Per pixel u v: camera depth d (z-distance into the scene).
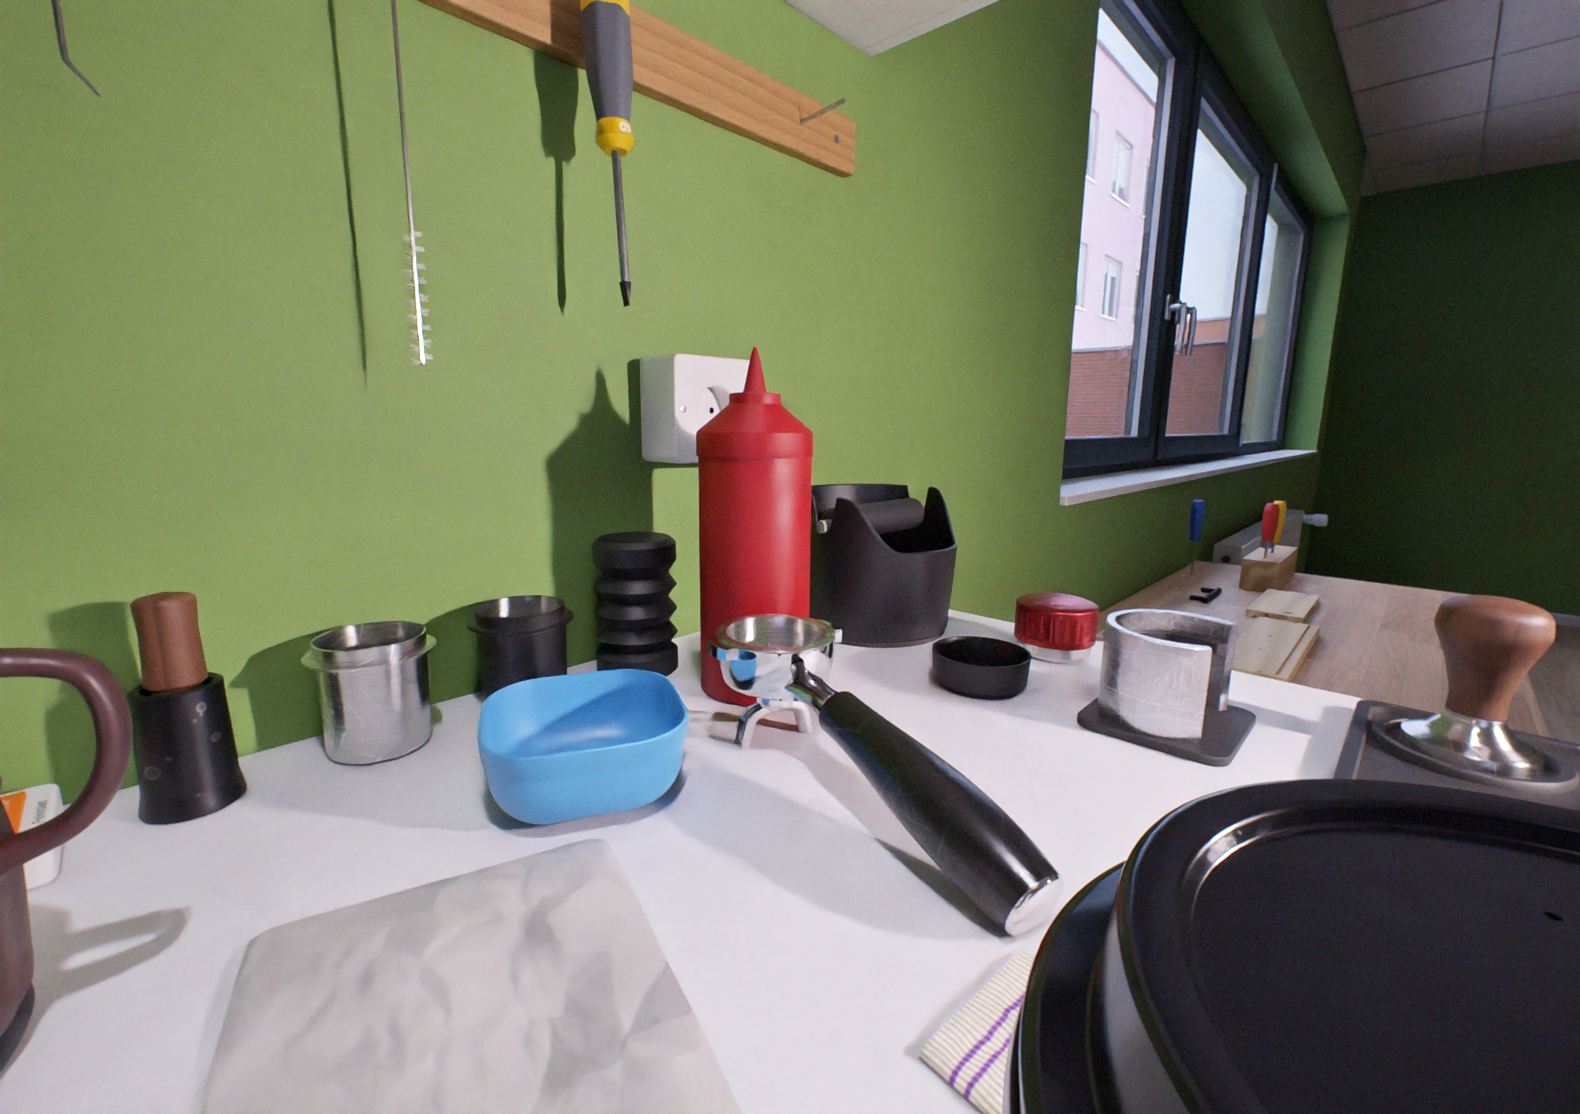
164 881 0.282
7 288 0.303
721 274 0.591
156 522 0.348
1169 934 0.054
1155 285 1.861
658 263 0.544
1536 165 3.678
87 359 0.323
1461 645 0.373
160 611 0.313
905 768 0.294
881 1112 0.190
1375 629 1.260
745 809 0.337
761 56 0.592
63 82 0.307
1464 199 3.894
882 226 0.742
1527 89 2.857
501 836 0.314
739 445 0.428
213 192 0.348
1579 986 0.052
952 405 0.895
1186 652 0.391
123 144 0.323
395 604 0.435
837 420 0.729
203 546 0.363
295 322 0.379
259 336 0.369
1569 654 3.325
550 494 0.502
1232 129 2.195
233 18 0.345
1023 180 0.955
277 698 0.396
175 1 0.329
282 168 0.367
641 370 0.542
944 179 0.816
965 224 0.862
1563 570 3.802
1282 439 3.668
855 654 0.565
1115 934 0.055
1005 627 0.644
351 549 0.413
